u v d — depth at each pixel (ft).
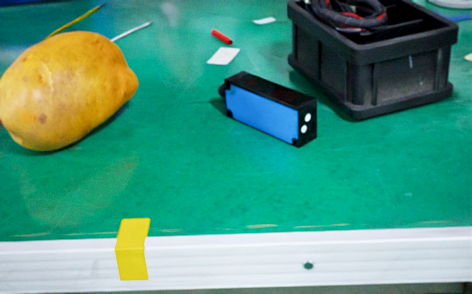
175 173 1.560
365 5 1.793
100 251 1.342
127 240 1.354
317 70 1.813
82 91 1.607
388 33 1.755
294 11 1.860
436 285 4.212
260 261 1.337
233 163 1.578
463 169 1.488
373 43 1.604
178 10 2.526
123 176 1.565
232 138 1.679
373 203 1.405
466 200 1.391
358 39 1.733
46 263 1.362
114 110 1.705
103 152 1.666
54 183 1.560
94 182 1.552
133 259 1.346
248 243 1.323
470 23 2.209
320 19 1.771
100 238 1.375
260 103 1.653
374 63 1.619
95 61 1.647
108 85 1.661
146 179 1.547
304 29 1.825
